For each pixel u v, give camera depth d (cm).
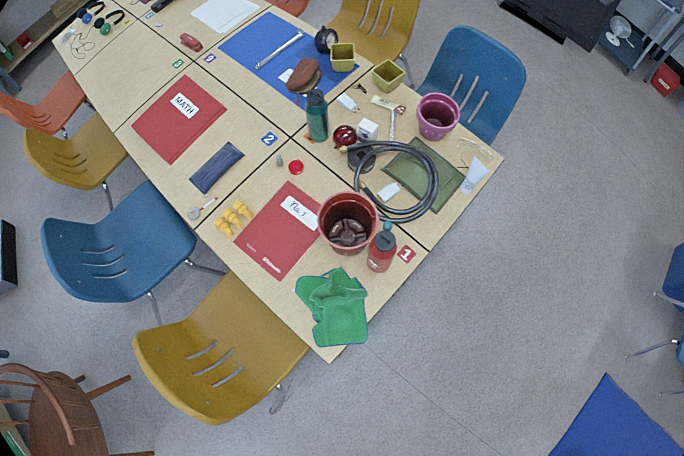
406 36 177.3
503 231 194.9
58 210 198.6
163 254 144.3
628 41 242.2
